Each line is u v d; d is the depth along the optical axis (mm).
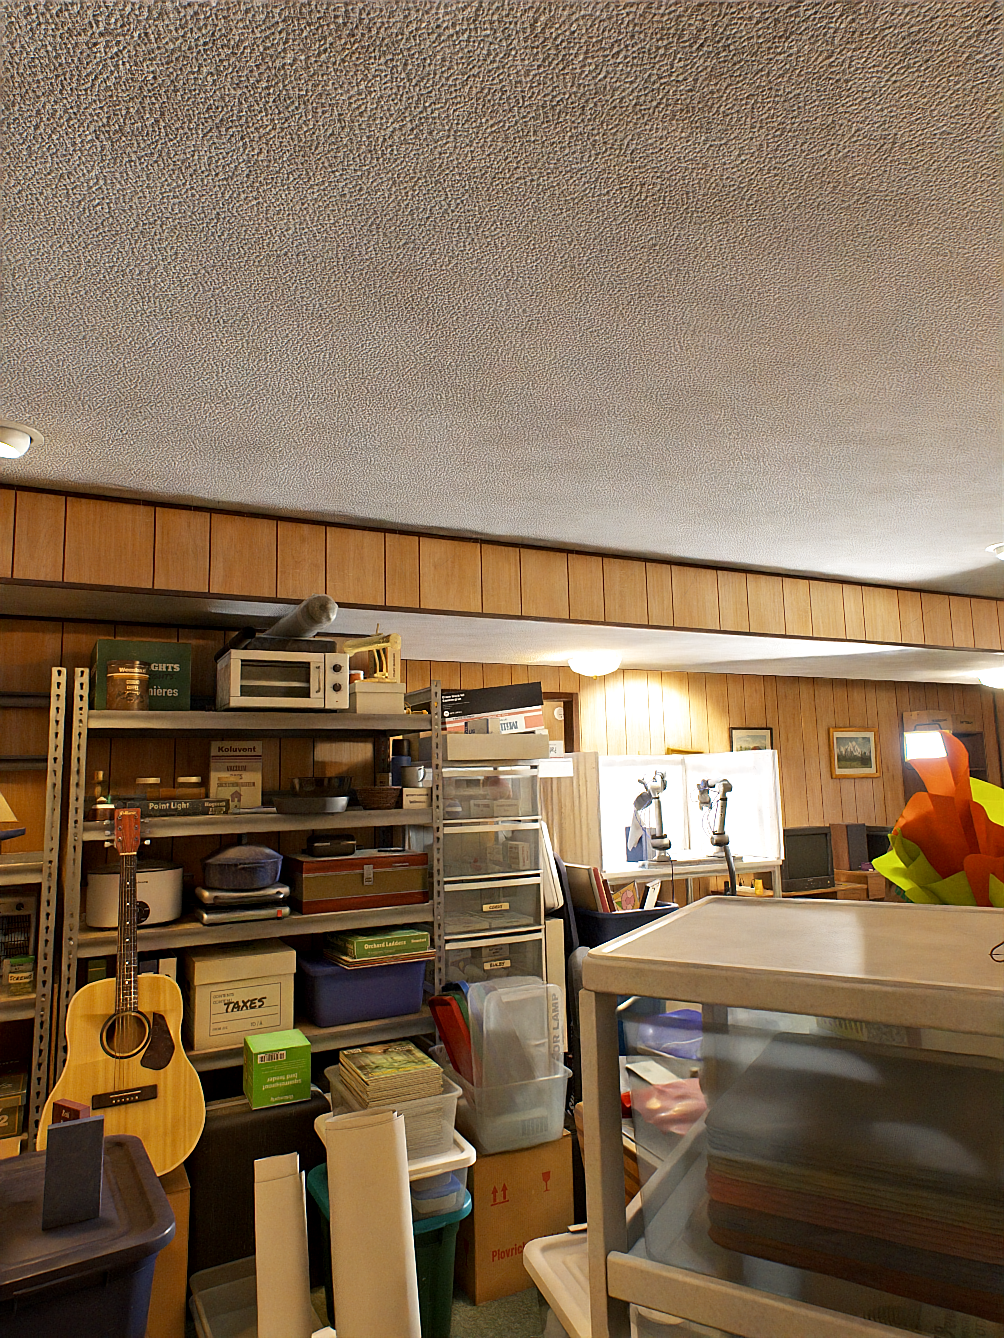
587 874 3517
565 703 6532
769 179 1410
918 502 3123
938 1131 658
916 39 1155
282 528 3099
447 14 1096
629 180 1403
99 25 1104
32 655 3187
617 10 1097
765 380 2123
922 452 2633
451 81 1198
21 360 1942
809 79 1213
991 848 1015
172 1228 1730
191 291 1685
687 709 6945
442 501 2973
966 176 1420
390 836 3635
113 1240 1702
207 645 3470
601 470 2711
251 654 2854
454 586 3380
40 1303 1611
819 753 7536
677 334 1891
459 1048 2762
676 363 2023
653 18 1109
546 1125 2612
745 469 2736
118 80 1187
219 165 1349
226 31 1114
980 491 3019
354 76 1187
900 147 1349
